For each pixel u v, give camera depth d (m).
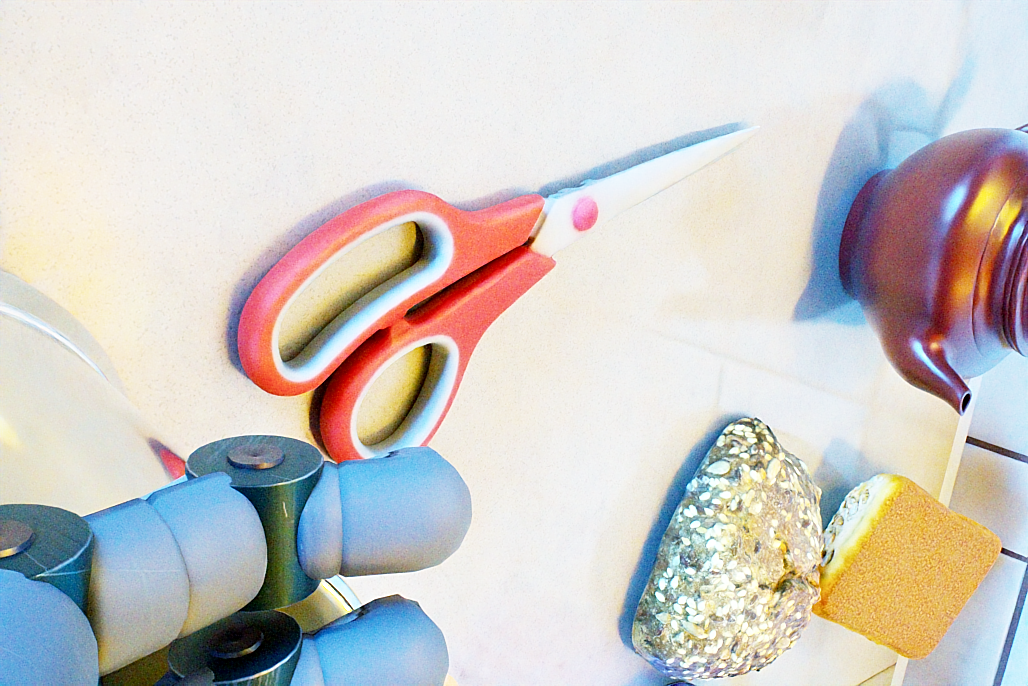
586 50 0.316
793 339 0.445
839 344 0.474
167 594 0.096
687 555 0.400
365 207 0.267
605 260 0.348
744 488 0.405
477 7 0.283
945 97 0.478
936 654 0.619
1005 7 0.494
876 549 0.477
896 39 0.435
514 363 0.332
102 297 0.235
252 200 0.253
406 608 0.118
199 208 0.245
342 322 0.274
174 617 0.098
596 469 0.376
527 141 0.309
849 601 0.481
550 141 0.316
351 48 0.260
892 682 0.636
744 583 0.401
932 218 0.397
